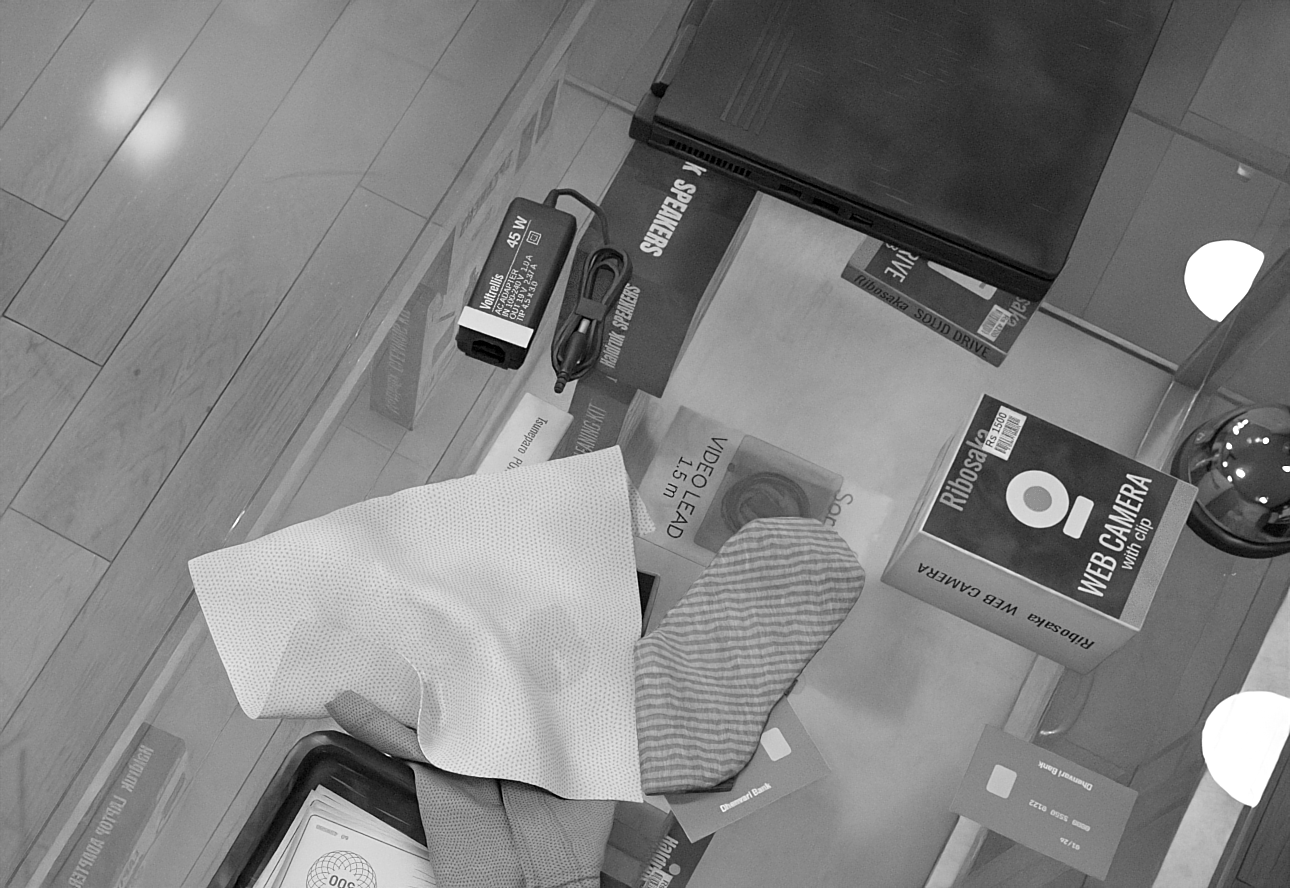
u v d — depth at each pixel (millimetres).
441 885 832
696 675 870
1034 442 852
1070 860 858
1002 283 936
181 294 1984
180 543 1903
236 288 1986
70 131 2039
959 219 920
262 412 1945
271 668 879
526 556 886
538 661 859
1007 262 919
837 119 936
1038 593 838
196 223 2008
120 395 1949
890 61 946
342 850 850
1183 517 842
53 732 1844
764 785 867
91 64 2064
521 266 913
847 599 885
